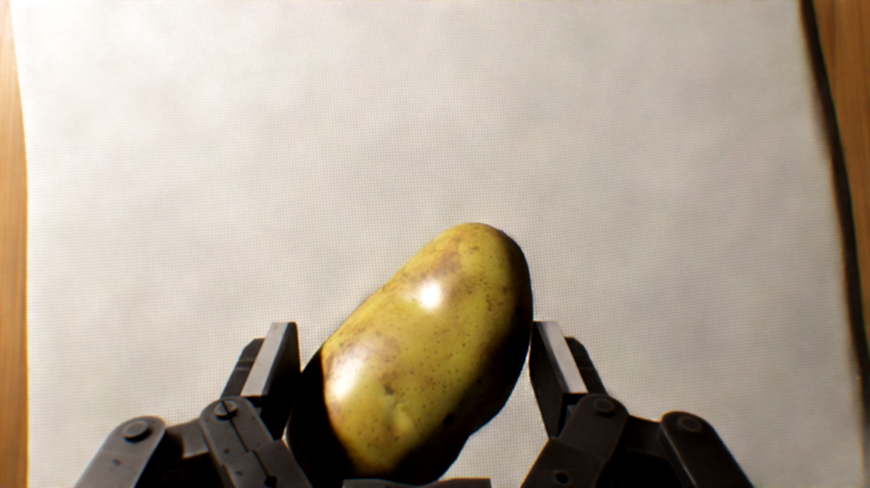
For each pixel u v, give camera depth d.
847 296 0.271
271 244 0.269
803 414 0.265
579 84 0.278
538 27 0.281
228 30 0.278
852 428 0.265
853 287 0.271
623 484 0.133
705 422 0.130
